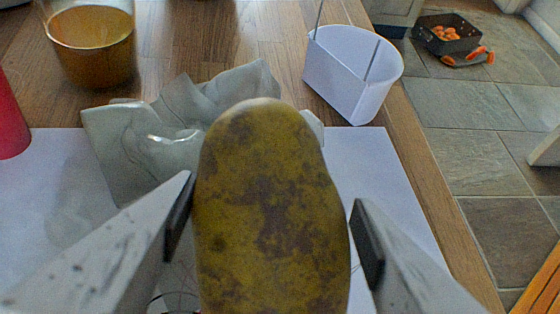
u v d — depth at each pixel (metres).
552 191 1.798
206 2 0.671
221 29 0.622
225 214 0.103
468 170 1.807
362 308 0.355
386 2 2.242
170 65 0.544
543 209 1.719
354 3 0.750
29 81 0.484
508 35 2.785
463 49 2.473
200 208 0.108
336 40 0.545
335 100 0.511
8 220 0.359
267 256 0.100
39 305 0.058
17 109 0.387
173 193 0.104
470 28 2.539
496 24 2.873
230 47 0.594
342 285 0.108
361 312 0.352
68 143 0.428
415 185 0.464
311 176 0.107
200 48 0.581
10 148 0.395
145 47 0.563
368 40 0.537
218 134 0.109
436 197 0.456
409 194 0.452
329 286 0.105
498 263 1.494
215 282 0.102
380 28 2.429
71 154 0.419
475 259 0.408
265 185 0.102
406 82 2.199
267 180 0.102
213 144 0.109
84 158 0.418
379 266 0.096
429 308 0.074
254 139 0.106
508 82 2.364
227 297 0.100
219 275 0.101
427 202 0.449
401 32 2.465
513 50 2.645
